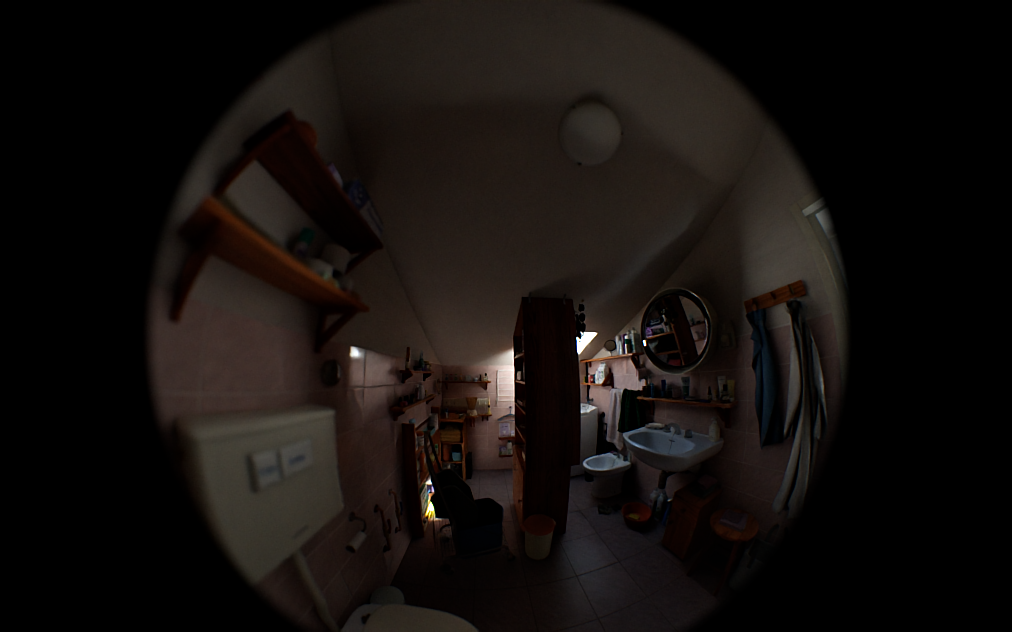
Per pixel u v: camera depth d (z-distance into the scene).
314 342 0.499
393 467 0.968
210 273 0.135
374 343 0.921
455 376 2.506
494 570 0.733
